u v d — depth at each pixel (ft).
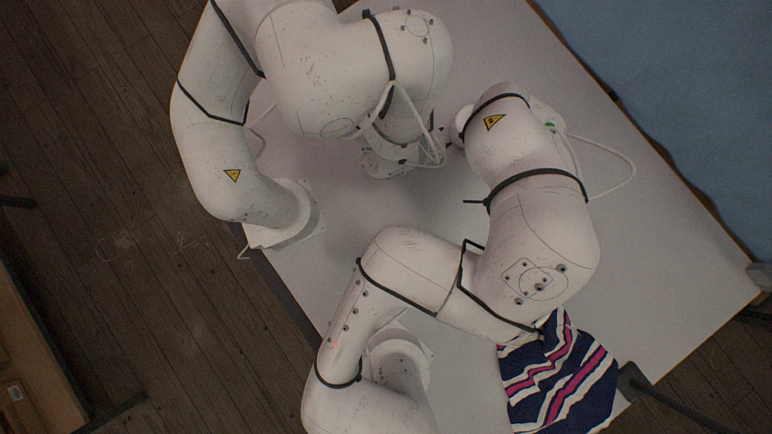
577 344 1.828
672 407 1.523
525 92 1.095
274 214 1.372
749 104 1.485
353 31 0.657
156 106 4.647
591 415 1.717
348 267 1.906
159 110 4.640
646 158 1.991
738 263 1.912
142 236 4.416
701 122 1.708
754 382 4.194
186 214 4.455
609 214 1.947
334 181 1.970
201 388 4.176
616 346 1.853
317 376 0.909
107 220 4.443
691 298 1.887
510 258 0.666
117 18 4.817
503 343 0.886
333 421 0.928
